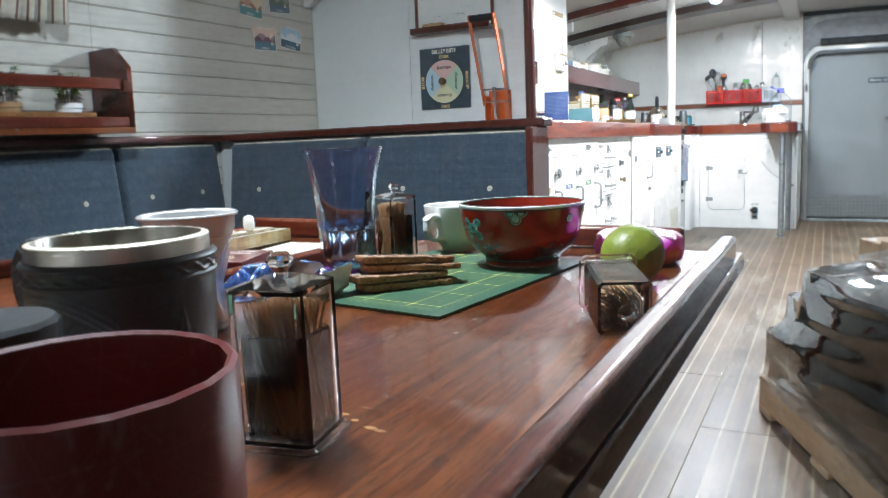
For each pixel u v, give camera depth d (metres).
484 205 0.876
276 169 2.749
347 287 0.722
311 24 3.472
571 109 4.028
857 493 1.612
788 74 6.890
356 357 0.491
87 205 2.344
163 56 2.702
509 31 3.007
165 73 2.715
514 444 0.272
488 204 0.879
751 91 7.061
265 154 2.774
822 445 1.798
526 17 2.948
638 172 4.678
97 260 0.325
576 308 0.609
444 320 0.585
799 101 6.863
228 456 0.175
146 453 0.151
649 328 0.427
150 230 0.410
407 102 3.289
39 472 0.140
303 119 3.449
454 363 0.470
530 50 2.963
